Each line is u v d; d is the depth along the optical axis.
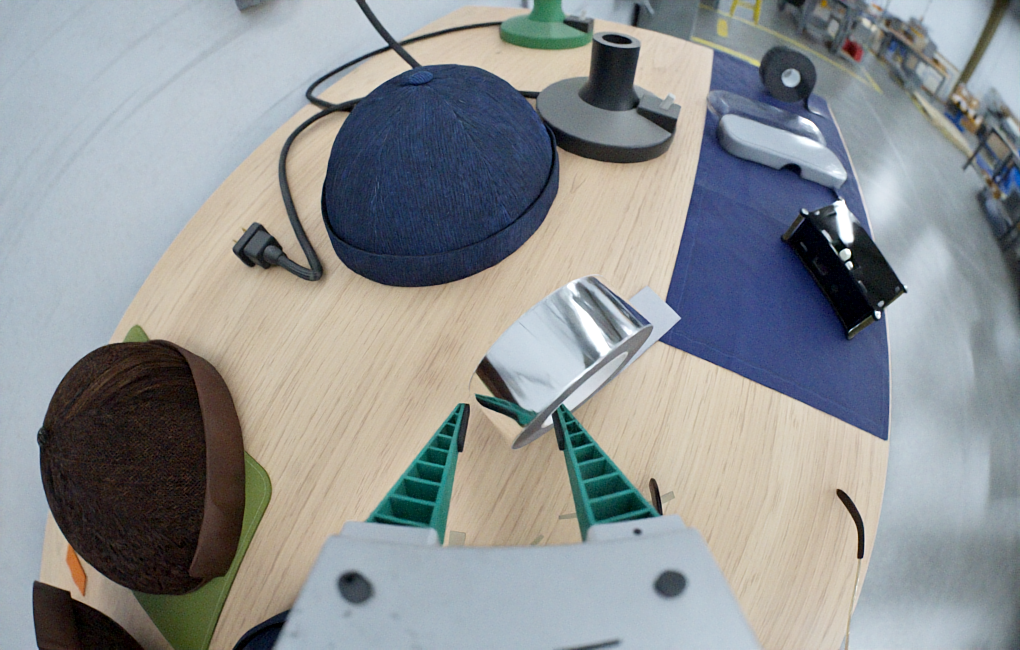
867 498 0.154
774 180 0.287
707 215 0.264
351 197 0.205
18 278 0.118
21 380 0.129
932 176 1.754
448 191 0.201
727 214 0.264
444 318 0.229
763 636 0.126
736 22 2.955
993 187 1.525
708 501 0.171
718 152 0.303
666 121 0.279
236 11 0.241
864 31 2.393
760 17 3.330
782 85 0.350
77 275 0.194
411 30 0.521
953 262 1.287
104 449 0.100
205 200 0.339
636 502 0.096
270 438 0.194
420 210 0.202
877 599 0.608
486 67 0.390
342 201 0.211
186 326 0.234
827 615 0.122
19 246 0.112
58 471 0.075
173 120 0.248
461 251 0.220
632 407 0.199
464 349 0.219
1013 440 0.669
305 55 0.370
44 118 0.095
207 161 0.318
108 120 0.171
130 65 0.163
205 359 0.217
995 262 1.305
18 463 0.111
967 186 1.816
